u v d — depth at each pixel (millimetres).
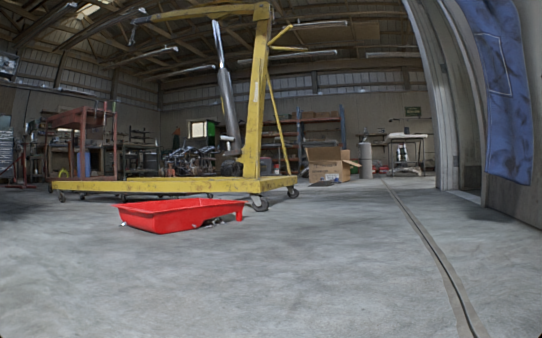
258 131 1548
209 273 571
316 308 400
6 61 3597
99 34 6962
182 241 846
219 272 579
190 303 419
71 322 250
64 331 220
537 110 511
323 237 870
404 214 1171
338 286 483
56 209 1386
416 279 467
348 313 372
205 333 321
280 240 854
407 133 4617
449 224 889
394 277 496
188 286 494
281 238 878
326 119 7850
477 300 295
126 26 7138
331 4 6280
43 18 3328
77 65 6430
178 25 7334
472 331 213
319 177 3795
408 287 437
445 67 1968
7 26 3702
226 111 1799
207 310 396
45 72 5256
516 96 534
